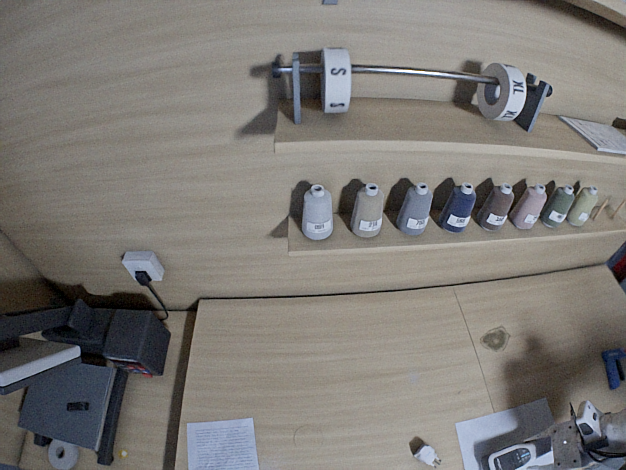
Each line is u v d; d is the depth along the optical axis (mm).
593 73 396
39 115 405
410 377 689
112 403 642
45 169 491
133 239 665
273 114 469
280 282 824
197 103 442
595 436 347
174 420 664
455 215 556
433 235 591
